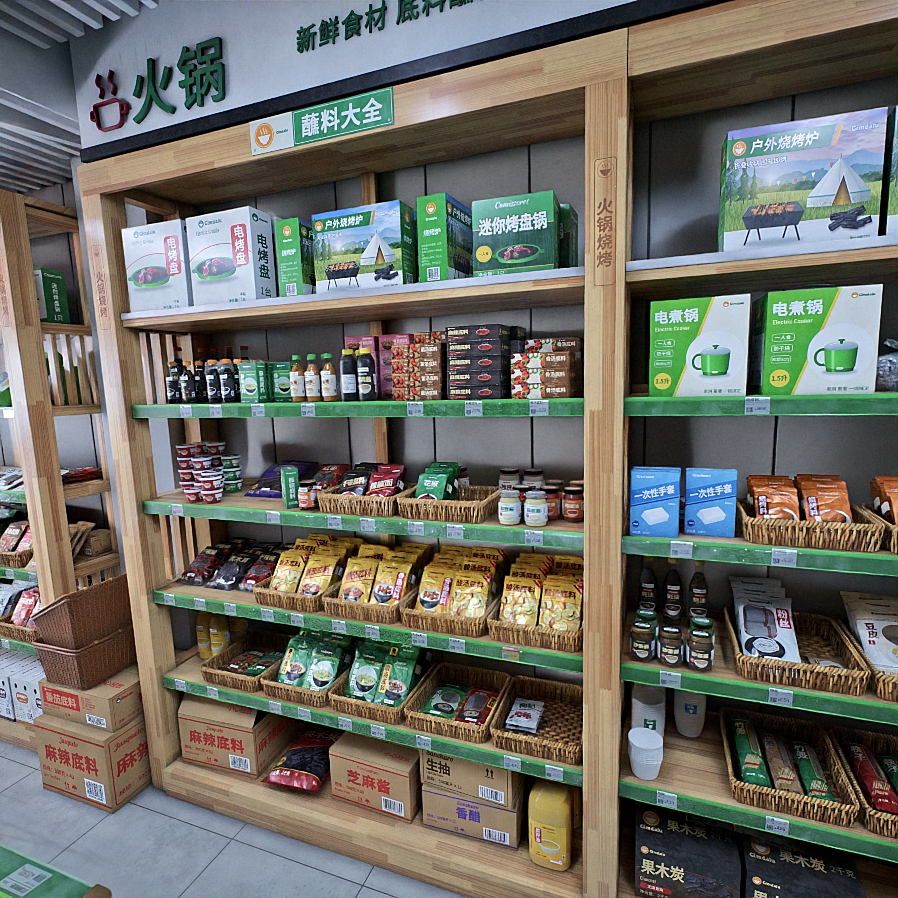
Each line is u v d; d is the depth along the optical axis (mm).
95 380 2710
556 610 1772
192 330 2343
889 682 1366
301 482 1962
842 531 1360
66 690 2342
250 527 2638
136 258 2064
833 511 1459
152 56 1880
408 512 1801
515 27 1442
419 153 1952
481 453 2149
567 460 2029
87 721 2322
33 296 2374
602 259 1428
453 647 1794
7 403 2472
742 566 1863
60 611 2267
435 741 1875
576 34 1387
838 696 1403
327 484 2227
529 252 1537
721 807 1552
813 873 1564
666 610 1817
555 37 1405
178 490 2449
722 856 1627
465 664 2313
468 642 1773
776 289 1665
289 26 1678
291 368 1976
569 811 1794
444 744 1864
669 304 1434
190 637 2644
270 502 2131
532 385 1590
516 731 1892
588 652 1597
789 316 1331
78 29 1862
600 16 1361
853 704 1392
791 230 1306
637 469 1551
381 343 2034
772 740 1743
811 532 1382
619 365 1451
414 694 2021
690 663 1547
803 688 1446
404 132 1783
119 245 2112
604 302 1442
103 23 1936
